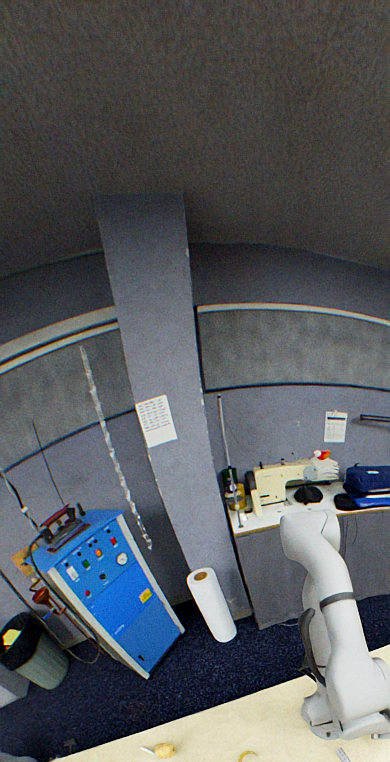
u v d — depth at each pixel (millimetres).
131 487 1079
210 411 973
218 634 1638
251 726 592
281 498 1394
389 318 730
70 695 1331
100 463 860
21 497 656
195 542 1241
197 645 1692
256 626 1826
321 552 264
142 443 922
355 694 259
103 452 825
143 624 1307
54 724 1178
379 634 1855
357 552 1636
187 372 567
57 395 421
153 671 1537
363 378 1070
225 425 1080
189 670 1570
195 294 375
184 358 511
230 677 1568
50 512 848
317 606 374
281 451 1362
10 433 378
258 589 1510
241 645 1719
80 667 1478
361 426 1399
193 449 857
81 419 592
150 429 685
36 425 452
